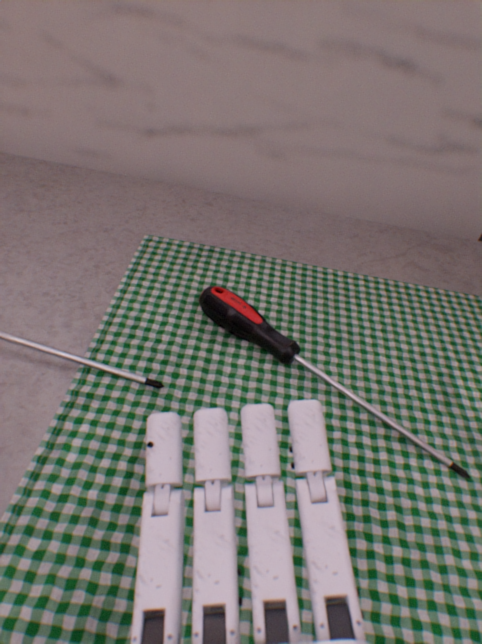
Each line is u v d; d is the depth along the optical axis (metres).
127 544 0.260
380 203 0.613
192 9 0.496
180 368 0.363
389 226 0.591
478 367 0.412
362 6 0.477
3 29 0.531
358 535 0.282
